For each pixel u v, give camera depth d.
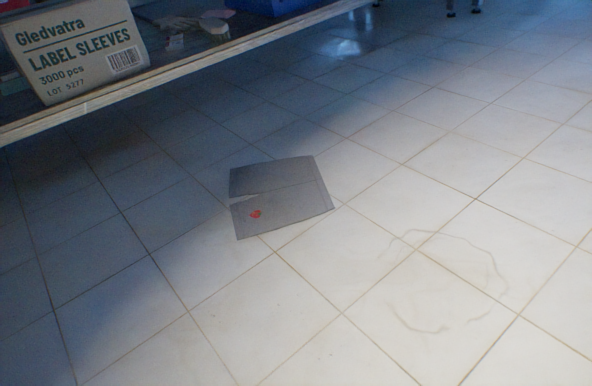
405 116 1.183
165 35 1.350
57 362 0.685
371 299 0.696
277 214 0.905
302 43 1.855
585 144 0.956
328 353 0.628
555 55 1.369
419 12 1.979
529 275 0.689
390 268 0.744
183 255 0.849
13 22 0.863
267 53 1.813
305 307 0.702
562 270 0.688
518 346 0.595
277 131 1.222
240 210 0.935
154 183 1.088
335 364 0.612
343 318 0.674
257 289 0.749
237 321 0.699
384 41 1.720
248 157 1.126
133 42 1.041
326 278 0.747
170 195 1.032
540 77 1.257
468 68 1.385
